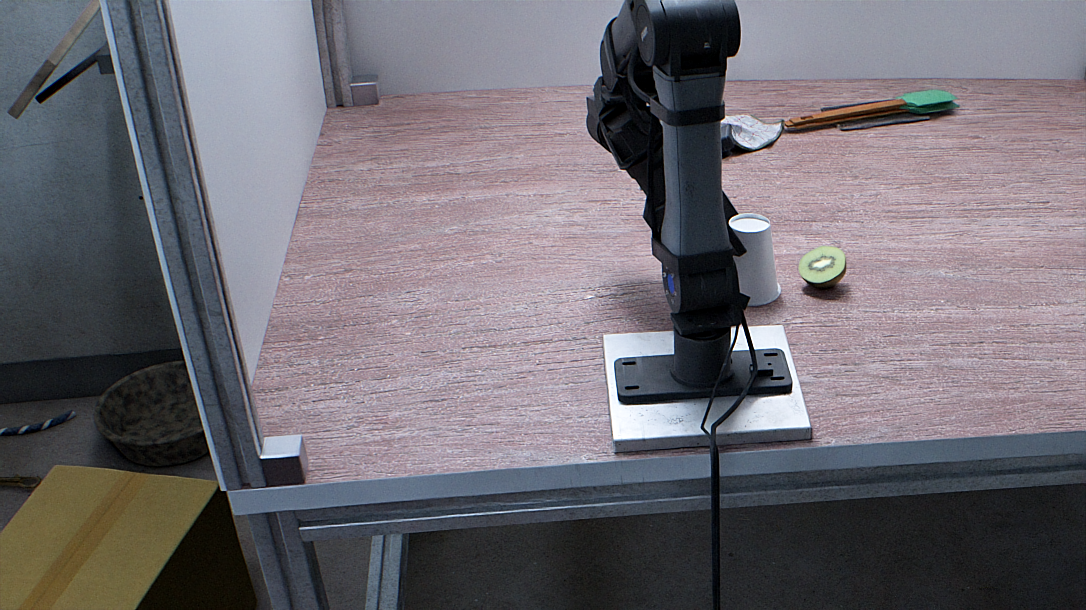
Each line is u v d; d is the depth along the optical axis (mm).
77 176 2479
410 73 2070
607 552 2560
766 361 1546
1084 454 1582
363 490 1391
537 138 1994
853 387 1570
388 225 1773
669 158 1363
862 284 1743
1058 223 1914
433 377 1523
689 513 2662
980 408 1561
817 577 2557
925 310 1708
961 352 1644
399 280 1671
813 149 2027
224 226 1393
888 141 2069
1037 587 2588
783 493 1527
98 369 2755
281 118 1699
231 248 1420
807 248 1801
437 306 1633
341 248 1721
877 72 2244
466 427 1459
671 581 2517
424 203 1823
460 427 1459
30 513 2087
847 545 2631
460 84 2101
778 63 2198
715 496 1454
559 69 2123
